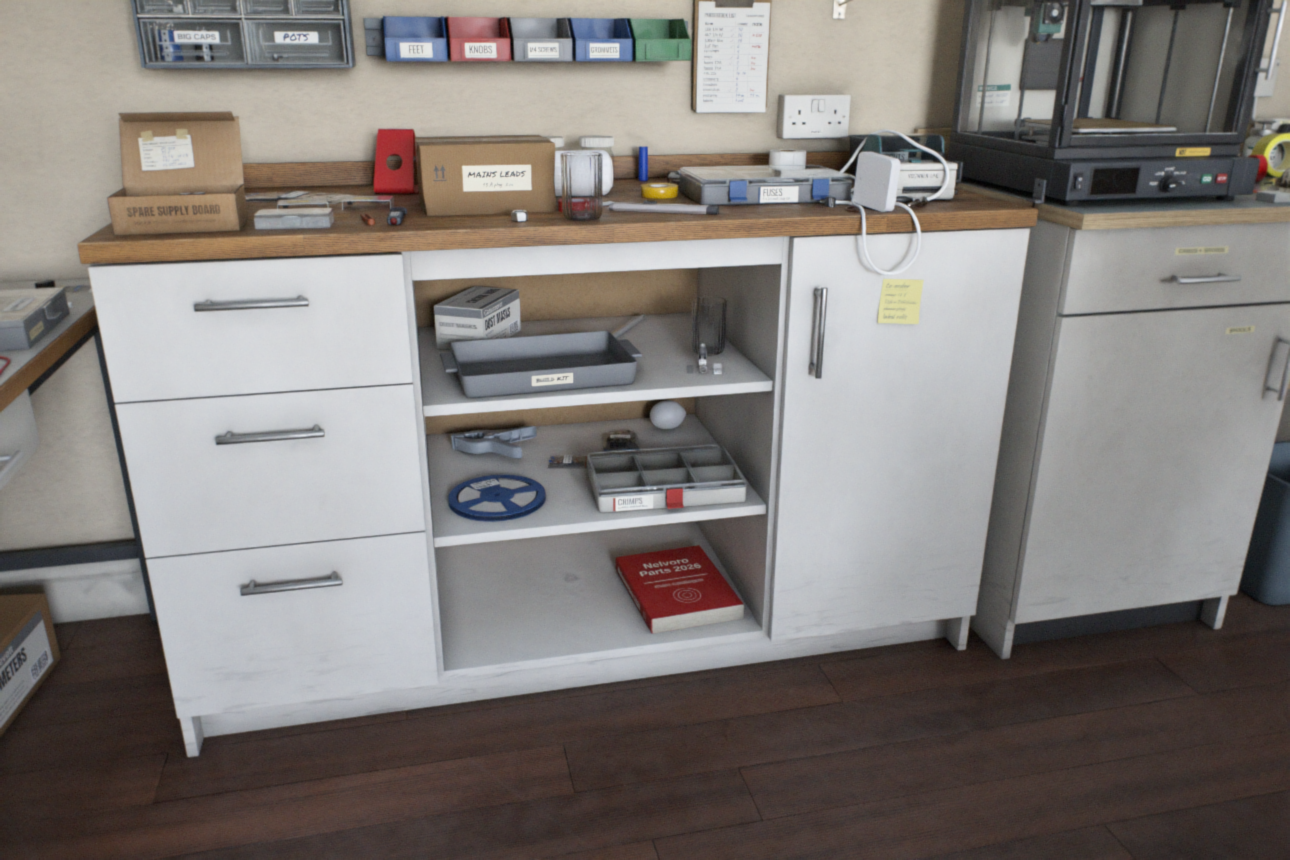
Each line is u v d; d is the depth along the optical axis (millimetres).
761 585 1884
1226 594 2051
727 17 1981
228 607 1617
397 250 1472
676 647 1868
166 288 1426
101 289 1407
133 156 1513
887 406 1765
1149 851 1524
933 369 1760
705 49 1994
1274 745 1756
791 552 1828
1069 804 1618
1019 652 2023
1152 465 1888
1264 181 2031
